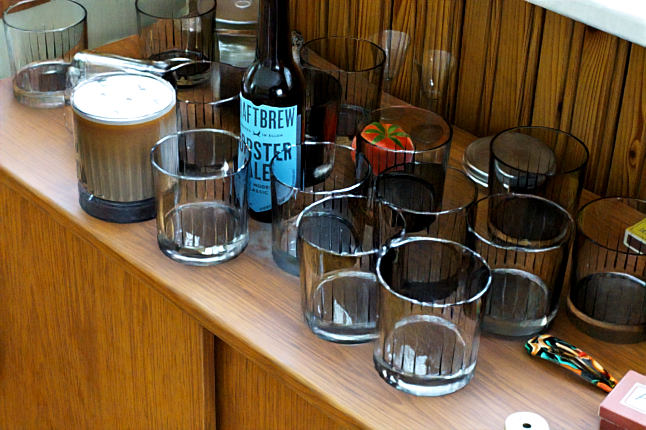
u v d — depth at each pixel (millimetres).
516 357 999
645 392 930
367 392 959
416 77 1357
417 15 1323
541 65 1225
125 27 1542
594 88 1189
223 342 1100
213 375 1116
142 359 1176
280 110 1085
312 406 1034
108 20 1520
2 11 1408
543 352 993
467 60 1293
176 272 1082
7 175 1214
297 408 1052
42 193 1182
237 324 1024
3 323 1381
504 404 952
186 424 1159
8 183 1219
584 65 1188
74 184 1195
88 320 1228
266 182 1122
